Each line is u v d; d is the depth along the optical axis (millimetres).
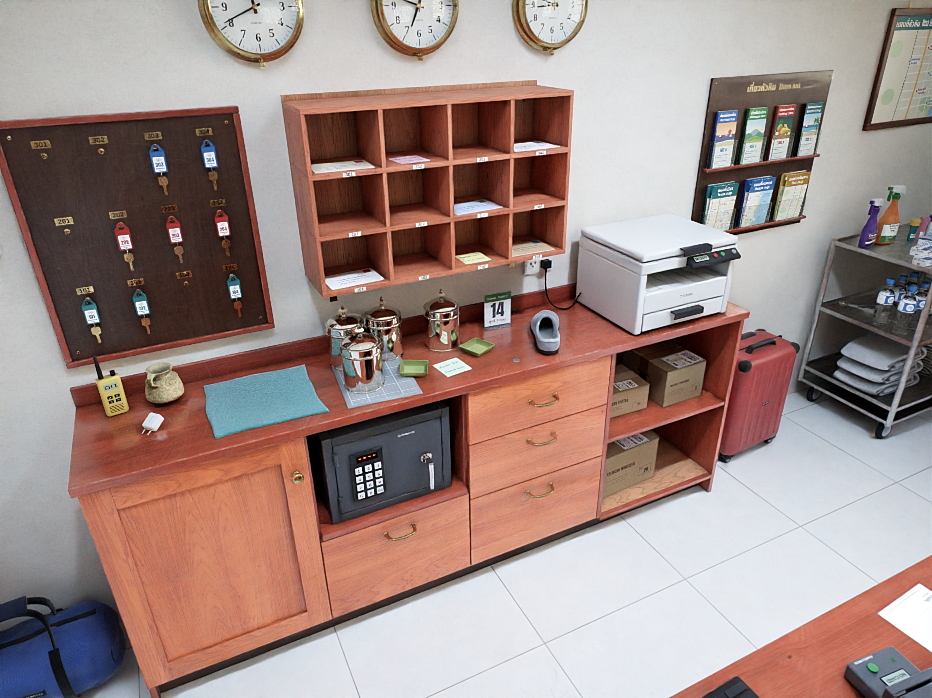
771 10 2406
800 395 3466
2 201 1597
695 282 2245
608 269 2258
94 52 1560
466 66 1979
